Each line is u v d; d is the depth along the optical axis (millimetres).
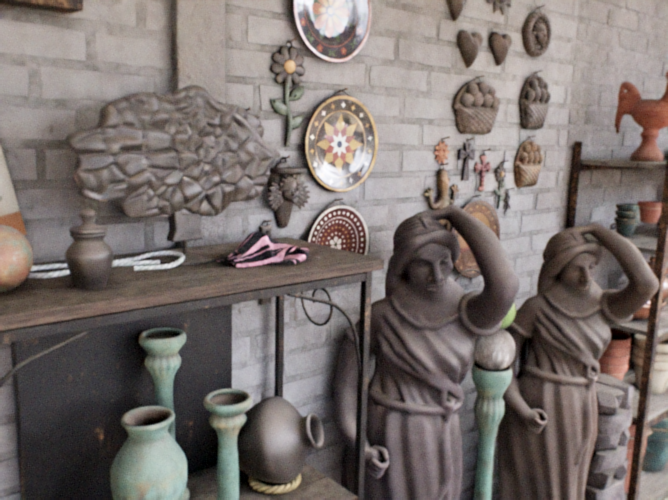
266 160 1701
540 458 2518
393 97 2201
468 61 2387
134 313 1251
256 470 1697
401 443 2051
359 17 2027
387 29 2138
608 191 3258
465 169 2485
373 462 2004
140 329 1666
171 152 1484
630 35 3162
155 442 1422
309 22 1915
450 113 2398
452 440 2092
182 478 1449
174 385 1756
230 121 1596
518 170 2701
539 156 2755
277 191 1903
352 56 2021
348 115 2065
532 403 2519
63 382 1558
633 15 3151
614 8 3034
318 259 1620
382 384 2100
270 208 1946
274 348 2034
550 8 2702
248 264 1505
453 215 1991
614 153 3238
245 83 1827
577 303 2453
